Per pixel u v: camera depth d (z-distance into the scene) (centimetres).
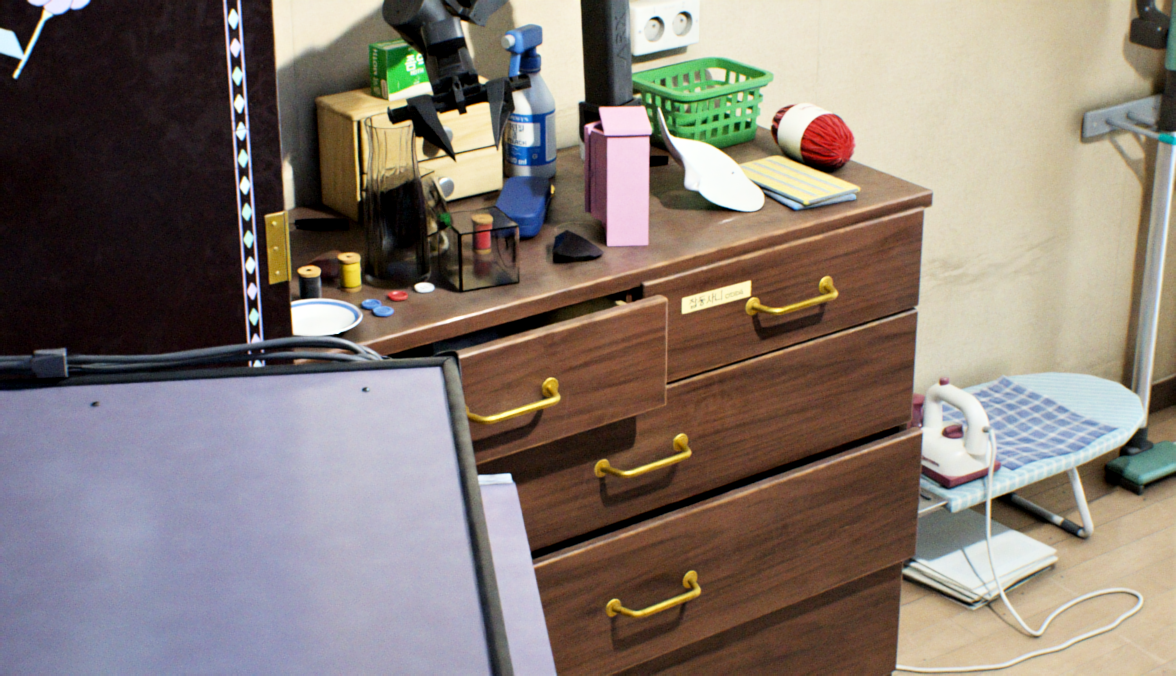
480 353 250.1
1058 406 375.6
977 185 372.2
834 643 313.4
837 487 299.0
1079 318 400.7
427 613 145.1
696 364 279.0
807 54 338.8
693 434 282.7
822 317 290.0
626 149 271.4
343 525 156.7
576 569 274.5
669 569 284.5
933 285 373.7
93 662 139.5
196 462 166.3
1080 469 400.0
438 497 160.8
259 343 181.9
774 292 283.2
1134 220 401.0
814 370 292.4
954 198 369.8
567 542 298.9
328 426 172.2
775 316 284.7
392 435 170.7
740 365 283.8
